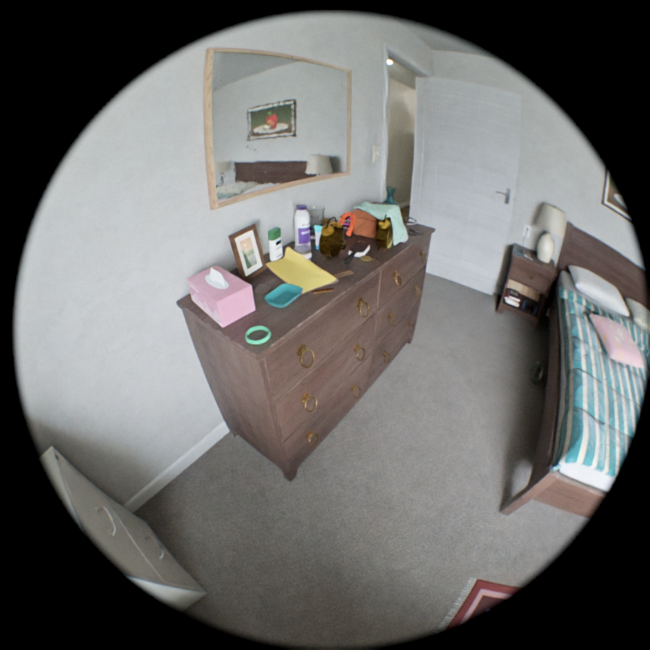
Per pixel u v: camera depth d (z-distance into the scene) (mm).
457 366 1834
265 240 1203
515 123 1525
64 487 414
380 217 1174
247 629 598
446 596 719
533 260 1933
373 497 1173
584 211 1588
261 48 659
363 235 1353
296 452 1155
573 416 782
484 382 1710
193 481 1184
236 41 563
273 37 651
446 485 1190
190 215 858
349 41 924
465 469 1248
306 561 919
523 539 856
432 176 2291
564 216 1625
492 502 1071
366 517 1093
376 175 1698
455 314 2305
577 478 702
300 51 789
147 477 1035
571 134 1263
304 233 1177
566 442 725
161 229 787
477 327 2169
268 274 1055
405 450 1370
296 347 872
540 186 1791
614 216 1354
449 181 2238
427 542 965
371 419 1531
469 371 1794
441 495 1151
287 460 1120
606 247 1534
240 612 670
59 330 567
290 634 605
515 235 2210
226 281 845
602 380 887
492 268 2425
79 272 584
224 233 1014
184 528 970
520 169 1835
